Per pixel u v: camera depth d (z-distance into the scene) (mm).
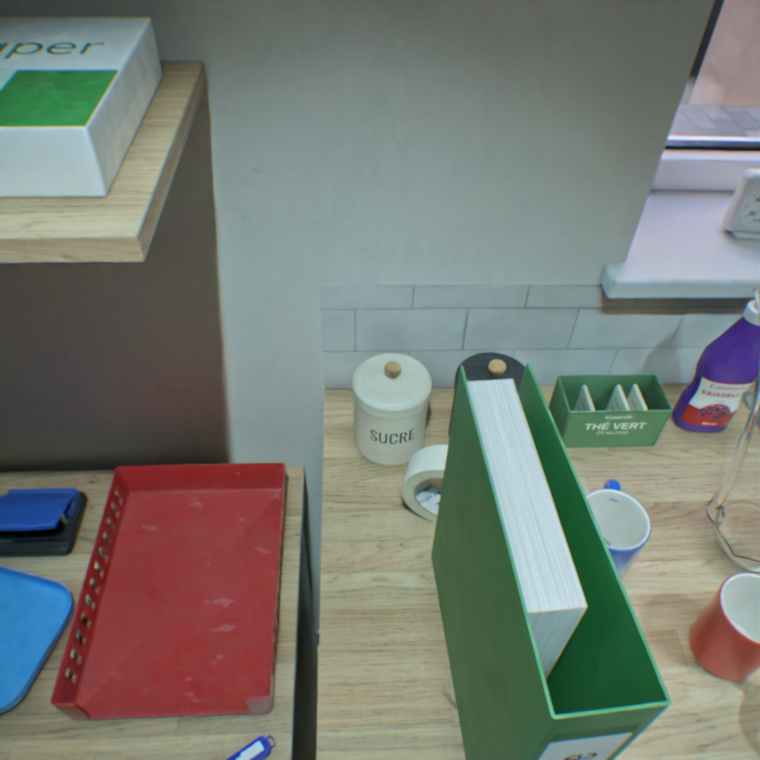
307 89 662
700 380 875
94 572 890
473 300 862
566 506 500
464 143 712
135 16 605
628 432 889
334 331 888
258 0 601
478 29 629
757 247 872
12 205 448
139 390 960
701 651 694
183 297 842
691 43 647
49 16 600
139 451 1060
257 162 716
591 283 860
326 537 800
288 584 937
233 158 711
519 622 419
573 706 520
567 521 501
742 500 856
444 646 712
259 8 606
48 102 443
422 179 741
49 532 963
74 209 446
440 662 700
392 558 783
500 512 457
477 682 557
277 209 759
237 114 677
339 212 766
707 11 626
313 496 1175
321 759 631
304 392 981
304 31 623
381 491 849
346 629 721
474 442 519
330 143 705
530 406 562
